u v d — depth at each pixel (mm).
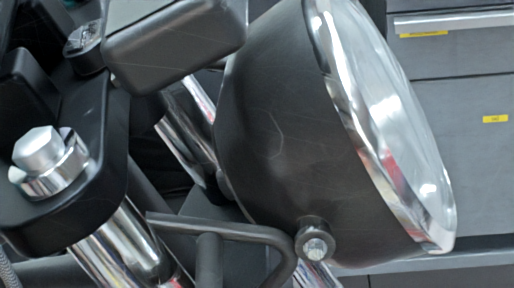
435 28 2295
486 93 2397
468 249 2626
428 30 2297
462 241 2648
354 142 695
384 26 2350
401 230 723
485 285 2791
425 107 2412
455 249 2629
